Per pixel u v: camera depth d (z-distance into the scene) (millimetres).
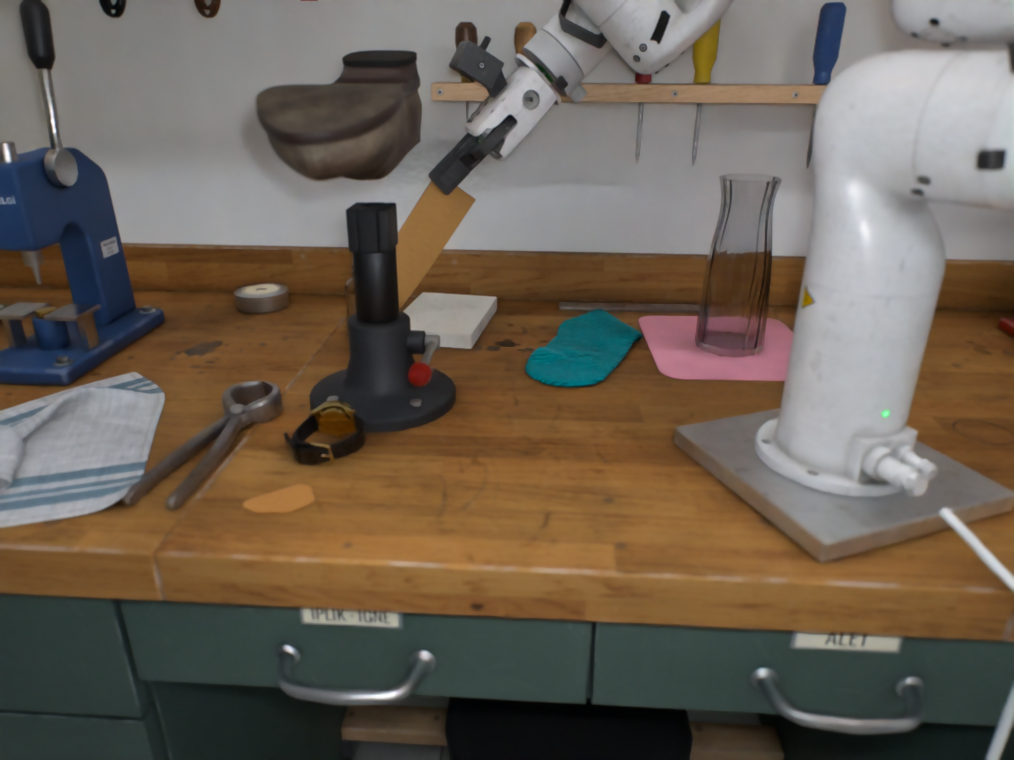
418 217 901
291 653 584
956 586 493
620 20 757
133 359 860
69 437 678
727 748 1234
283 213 1080
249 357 867
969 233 1030
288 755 1005
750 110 985
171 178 1070
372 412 697
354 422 673
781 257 1044
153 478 598
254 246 1089
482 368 840
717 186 1026
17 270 1118
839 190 512
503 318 1005
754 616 510
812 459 581
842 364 543
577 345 894
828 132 508
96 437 678
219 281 1104
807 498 559
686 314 1026
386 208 670
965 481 584
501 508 576
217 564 522
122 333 887
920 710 536
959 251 1041
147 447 661
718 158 1012
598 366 829
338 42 983
